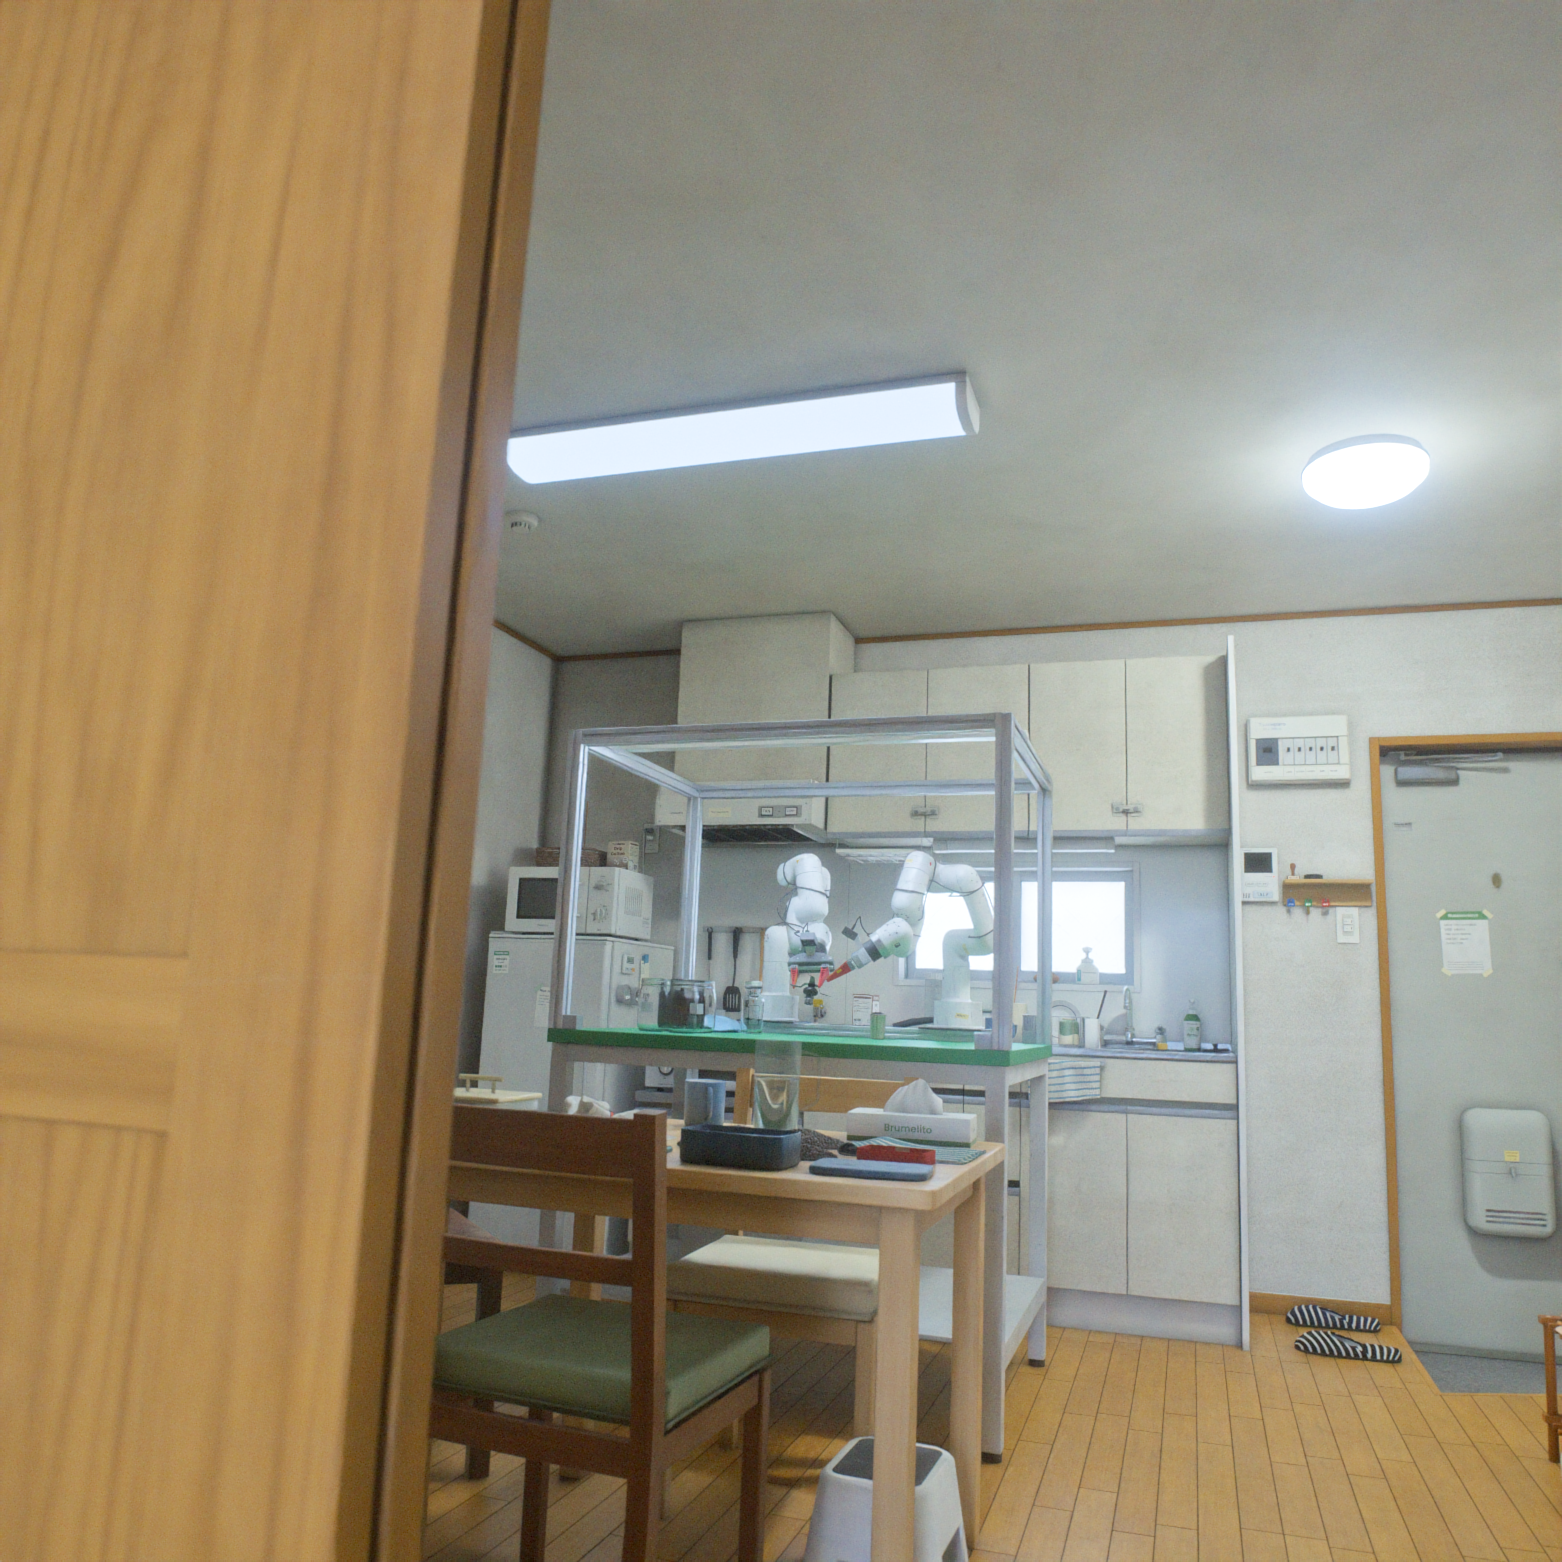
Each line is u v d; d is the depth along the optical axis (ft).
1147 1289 11.838
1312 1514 7.549
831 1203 5.694
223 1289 1.960
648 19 5.924
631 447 10.068
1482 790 13.536
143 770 2.235
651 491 11.534
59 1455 2.024
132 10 2.666
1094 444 10.212
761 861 15.717
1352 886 13.399
